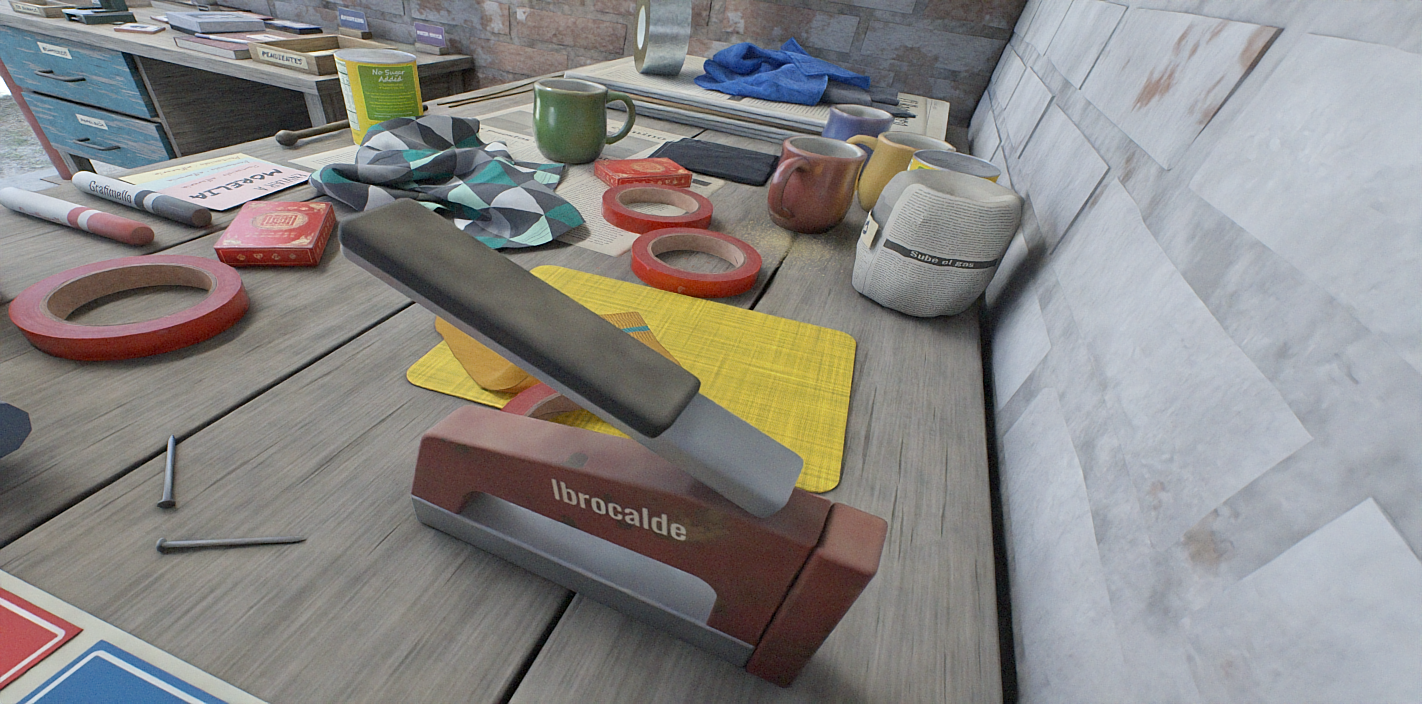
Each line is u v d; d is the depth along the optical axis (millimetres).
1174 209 280
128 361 333
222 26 1345
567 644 231
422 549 257
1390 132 173
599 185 648
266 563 243
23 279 384
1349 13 215
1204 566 178
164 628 218
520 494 216
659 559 205
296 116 1688
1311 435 161
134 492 264
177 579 234
